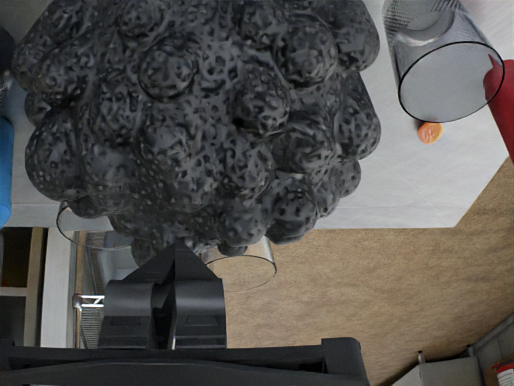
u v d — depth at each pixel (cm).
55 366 18.4
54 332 164.2
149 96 29.4
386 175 67.5
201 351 20.5
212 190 31.8
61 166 33.7
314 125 30.9
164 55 28.0
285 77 30.8
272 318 343.5
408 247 284.6
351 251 280.8
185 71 28.5
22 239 211.1
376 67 52.4
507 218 272.3
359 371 19.4
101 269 209.0
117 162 31.1
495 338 431.5
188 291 22.2
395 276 312.5
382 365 465.4
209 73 30.1
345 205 72.1
